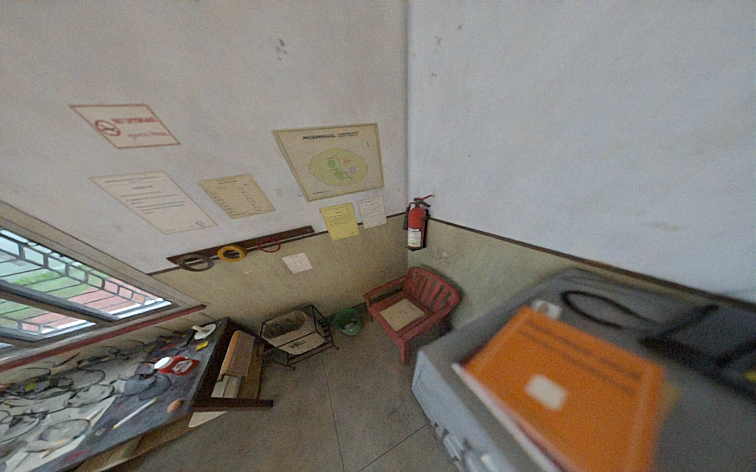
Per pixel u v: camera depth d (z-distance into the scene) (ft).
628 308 1.135
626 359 0.773
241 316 3.817
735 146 0.845
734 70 0.780
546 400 0.684
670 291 1.213
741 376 0.745
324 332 4.828
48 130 1.480
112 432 2.053
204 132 1.851
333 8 1.677
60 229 1.877
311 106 2.067
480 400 0.832
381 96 2.286
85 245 2.034
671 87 0.910
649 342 0.927
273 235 2.854
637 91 0.993
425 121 2.344
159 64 1.493
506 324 1.062
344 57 1.918
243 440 3.237
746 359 0.784
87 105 1.478
